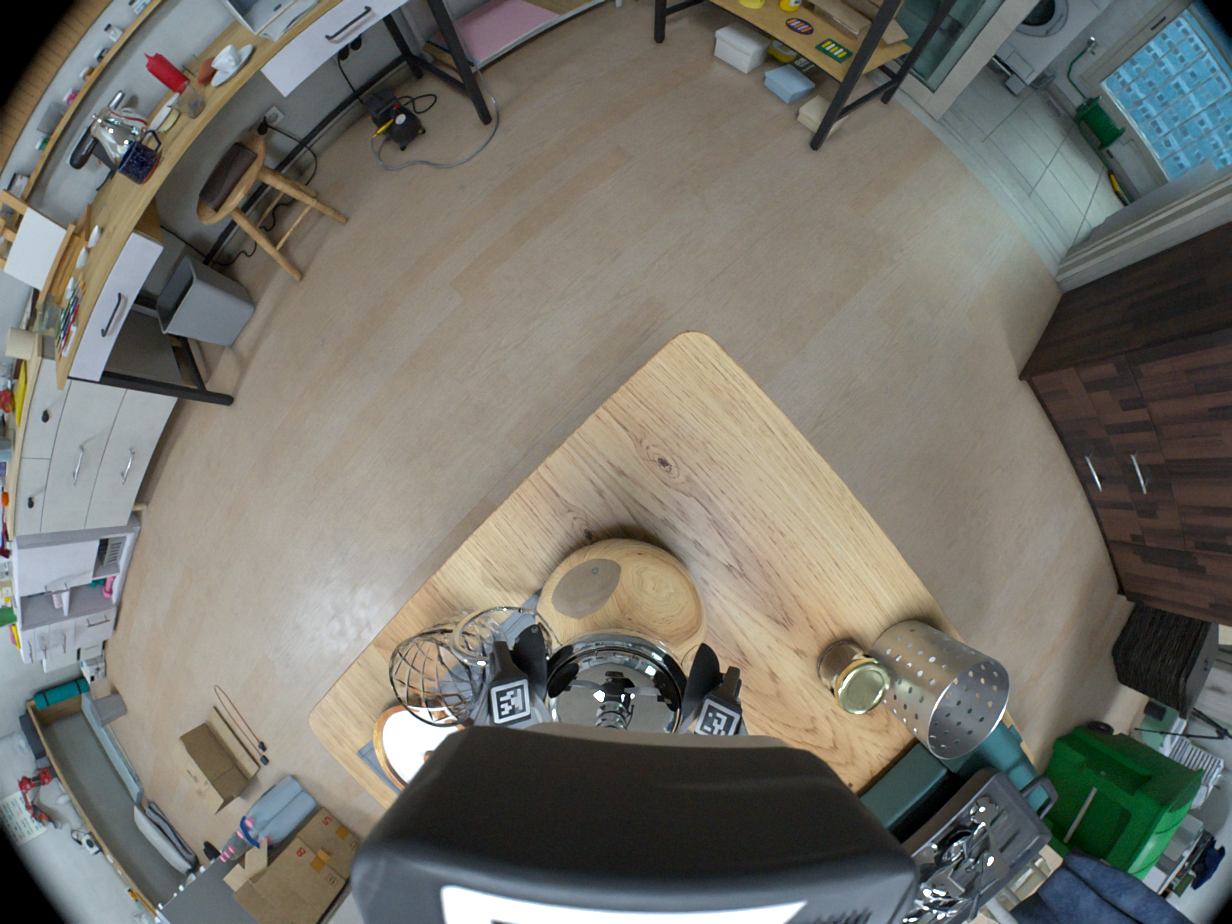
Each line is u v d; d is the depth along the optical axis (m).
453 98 1.148
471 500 1.131
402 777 0.391
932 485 1.127
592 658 0.208
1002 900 0.735
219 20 0.372
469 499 1.131
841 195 1.138
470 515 1.131
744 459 0.410
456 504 1.131
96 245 0.401
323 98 0.958
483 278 1.138
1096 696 1.112
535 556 0.410
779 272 1.136
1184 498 0.613
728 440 0.411
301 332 1.139
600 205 1.139
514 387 1.134
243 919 0.649
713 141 1.141
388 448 1.134
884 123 1.142
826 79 1.145
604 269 1.137
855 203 1.138
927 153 1.140
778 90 1.119
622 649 0.214
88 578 0.837
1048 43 0.718
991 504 1.126
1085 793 0.821
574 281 1.137
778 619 0.408
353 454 1.134
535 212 1.140
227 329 1.072
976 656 0.288
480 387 1.134
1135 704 1.107
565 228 1.139
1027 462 1.127
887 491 1.128
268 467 1.135
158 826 1.034
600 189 1.140
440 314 1.137
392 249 1.141
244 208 1.003
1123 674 1.060
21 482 0.383
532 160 1.142
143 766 1.119
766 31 0.857
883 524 1.127
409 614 0.410
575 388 1.133
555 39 1.150
